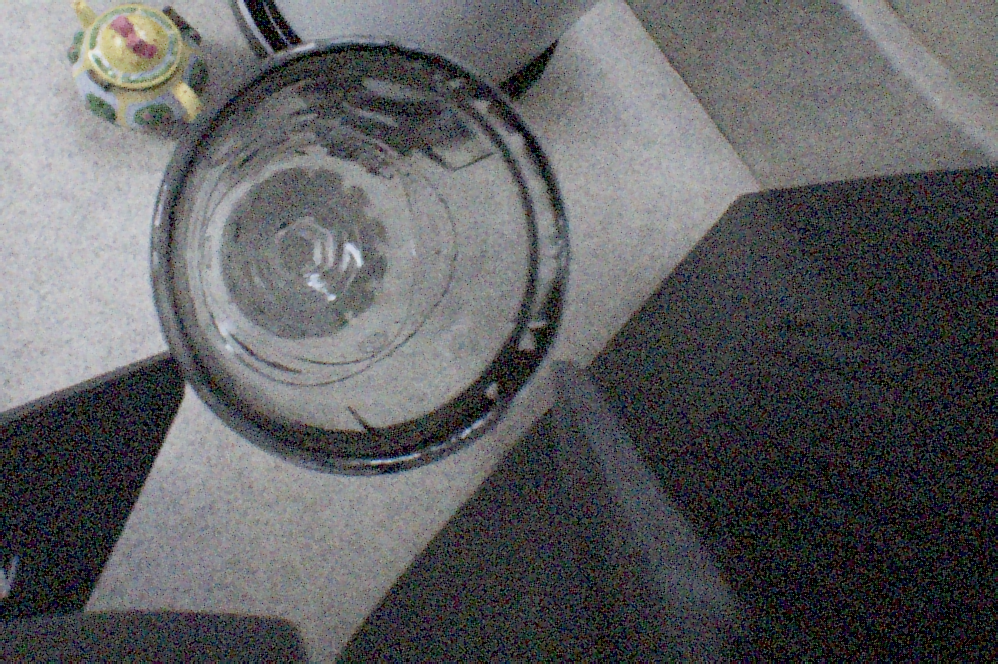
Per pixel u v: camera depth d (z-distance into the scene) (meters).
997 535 0.145
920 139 0.276
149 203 0.249
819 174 0.321
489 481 0.248
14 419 0.082
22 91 0.244
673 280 0.294
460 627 0.194
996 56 0.262
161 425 0.117
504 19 0.194
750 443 0.183
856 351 0.190
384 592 0.244
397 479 0.255
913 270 0.207
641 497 0.056
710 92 0.345
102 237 0.241
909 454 0.160
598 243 0.312
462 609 0.199
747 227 0.293
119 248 0.242
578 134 0.324
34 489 0.086
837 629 0.142
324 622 0.235
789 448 0.175
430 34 0.206
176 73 0.229
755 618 0.149
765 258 0.260
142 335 0.237
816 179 0.324
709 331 0.241
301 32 0.246
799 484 0.165
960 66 0.270
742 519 0.165
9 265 0.229
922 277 0.203
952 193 0.232
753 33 0.303
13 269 0.229
